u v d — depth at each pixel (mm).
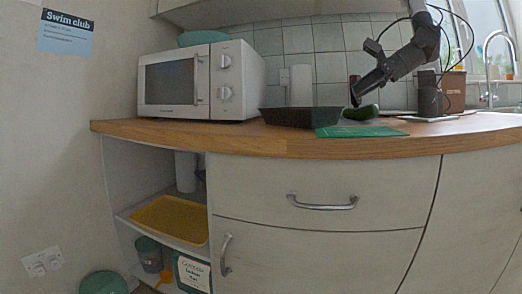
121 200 658
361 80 343
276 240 340
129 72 776
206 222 628
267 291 334
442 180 211
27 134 375
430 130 258
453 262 151
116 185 649
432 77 379
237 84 564
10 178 302
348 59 784
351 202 268
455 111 438
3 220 244
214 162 406
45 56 435
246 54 598
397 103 681
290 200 314
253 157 372
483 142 161
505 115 219
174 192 884
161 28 967
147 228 553
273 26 933
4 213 254
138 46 821
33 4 372
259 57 766
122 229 629
